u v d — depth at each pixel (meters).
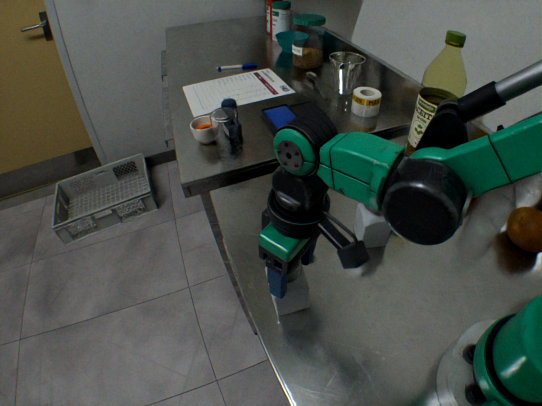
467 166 0.185
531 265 0.461
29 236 1.167
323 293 0.397
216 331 1.070
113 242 1.289
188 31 1.310
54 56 1.163
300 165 0.215
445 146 0.214
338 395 0.291
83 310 0.978
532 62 0.492
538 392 0.194
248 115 0.735
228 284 1.251
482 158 0.177
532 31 0.472
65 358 0.798
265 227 0.266
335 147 0.204
